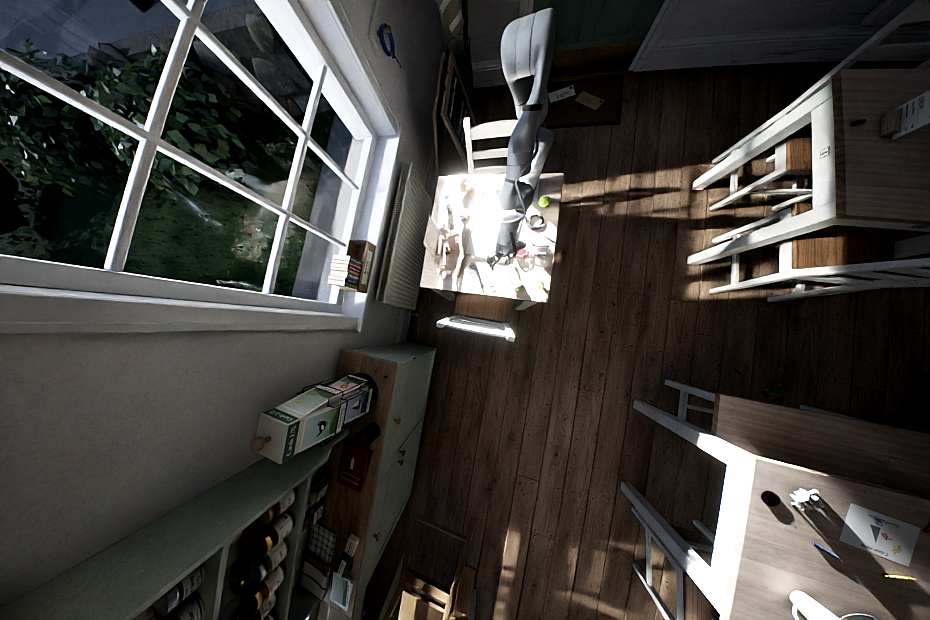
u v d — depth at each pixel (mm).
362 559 987
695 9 1289
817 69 1357
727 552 790
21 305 305
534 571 1519
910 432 822
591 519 1463
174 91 502
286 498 725
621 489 1419
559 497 1528
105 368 409
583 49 1615
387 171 1249
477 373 1768
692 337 1418
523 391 1663
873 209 725
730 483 830
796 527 702
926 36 1106
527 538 1553
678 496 1352
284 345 804
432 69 1610
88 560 402
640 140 1618
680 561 949
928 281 762
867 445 856
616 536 1416
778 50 1359
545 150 775
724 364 1359
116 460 437
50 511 359
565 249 1685
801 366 1254
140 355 454
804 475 711
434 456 1794
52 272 383
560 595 1461
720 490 1299
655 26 1408
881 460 839
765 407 965
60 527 371
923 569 603
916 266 661
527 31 391
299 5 725
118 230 464
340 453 1058
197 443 580
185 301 563
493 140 1936
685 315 1440
